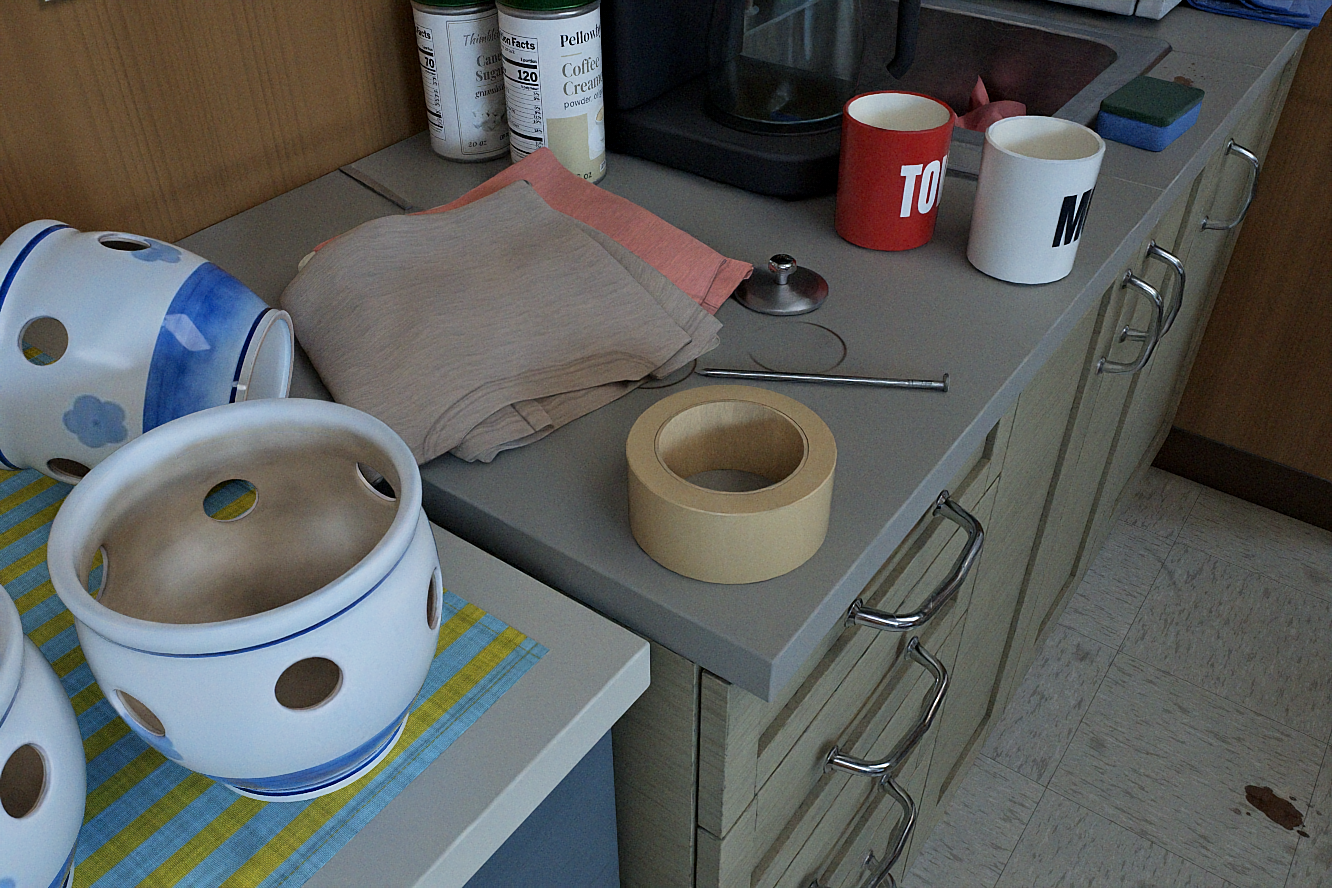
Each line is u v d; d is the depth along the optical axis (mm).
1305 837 1461
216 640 358
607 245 772
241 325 551
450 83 921
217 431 452
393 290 723
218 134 853
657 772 645
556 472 634
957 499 828
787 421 593
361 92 951
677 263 760
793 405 603
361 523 492
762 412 604
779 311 762
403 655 412
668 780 642
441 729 479
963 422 671
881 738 910
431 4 882
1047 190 749
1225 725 1605
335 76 923
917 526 783
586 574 580
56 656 511
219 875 425
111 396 518
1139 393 1451
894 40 1355
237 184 883
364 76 947
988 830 1472
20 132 731
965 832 1469
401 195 915
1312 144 1638
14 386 514
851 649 728
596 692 497
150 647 360
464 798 454
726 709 572
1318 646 1723
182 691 373
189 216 859
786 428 597
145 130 803
